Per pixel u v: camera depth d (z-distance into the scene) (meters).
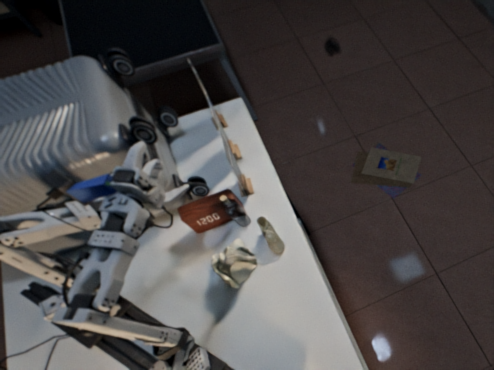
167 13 1.590
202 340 0.698
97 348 0.692
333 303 0.729
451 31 2.245
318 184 1.772
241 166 0.868
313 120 1.942
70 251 0.775
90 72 0.669
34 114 0.622
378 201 1.732
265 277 0.751
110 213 0.467
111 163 0.635
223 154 0.883
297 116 1.954
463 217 1.696
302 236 0.790
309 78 2.073
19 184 0.593
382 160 1.826
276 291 0.739
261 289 0.740
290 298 0.732
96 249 0.449
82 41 1.513
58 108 0.628
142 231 0.489
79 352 0.689
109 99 0.660
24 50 2.170
